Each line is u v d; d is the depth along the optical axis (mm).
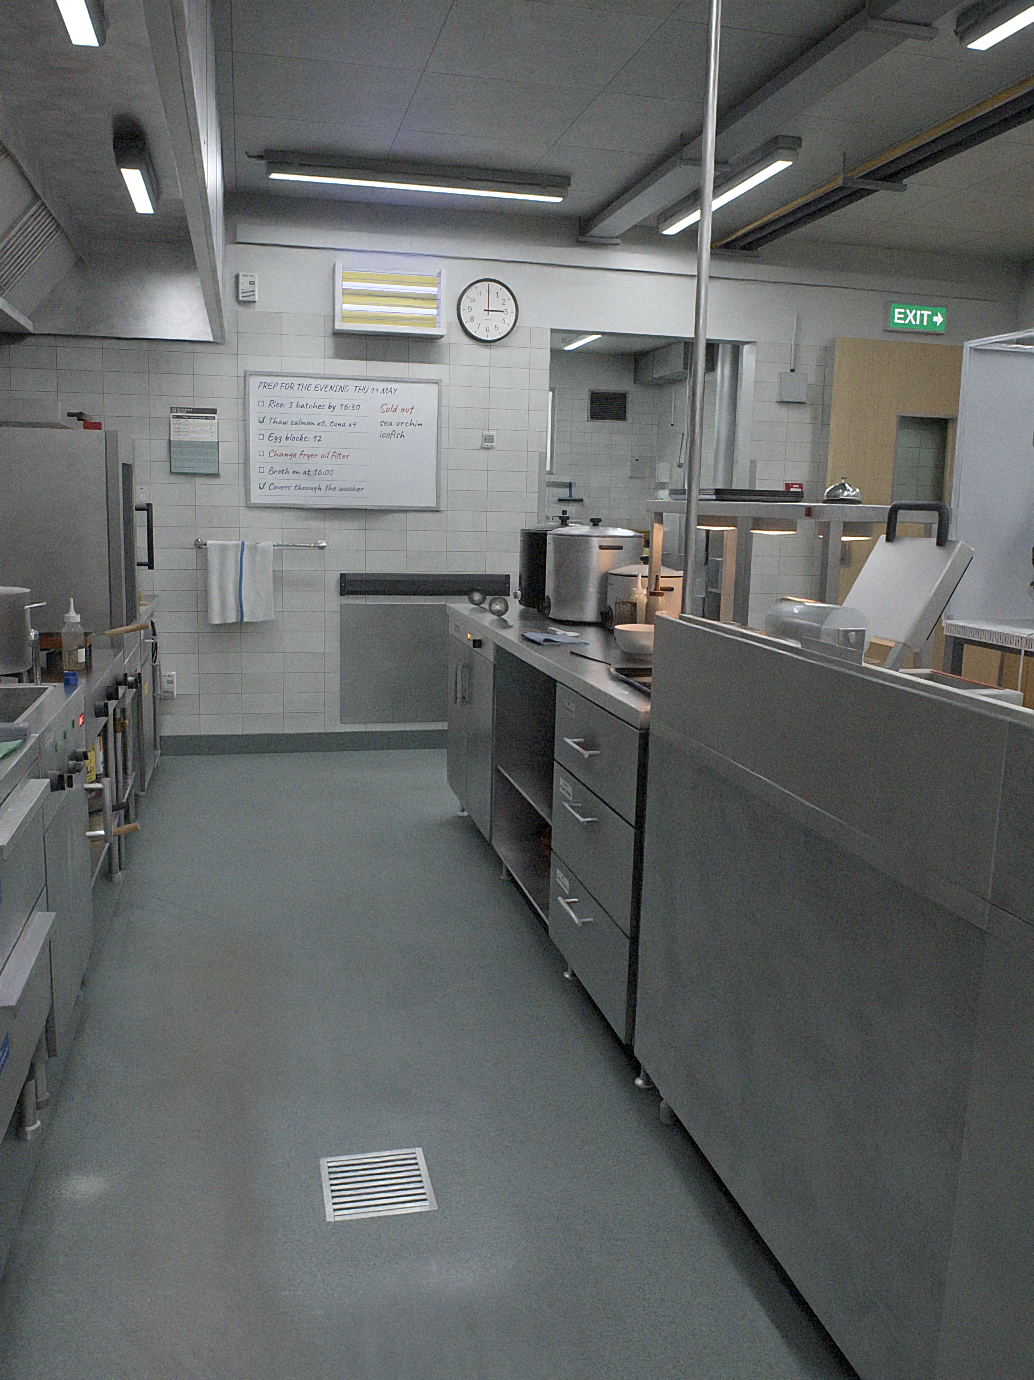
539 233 5364
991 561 4013
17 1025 1862
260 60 3462
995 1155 1177
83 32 2427
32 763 2065
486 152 4363
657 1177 2100
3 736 2034
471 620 3908
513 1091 2400
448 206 5198
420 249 5212
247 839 4108
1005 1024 1161
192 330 5041
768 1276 1829
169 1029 2633
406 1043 2601
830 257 5719
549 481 10401
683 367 9202
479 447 5472
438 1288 1784
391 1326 1697
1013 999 1148
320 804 4600
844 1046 1484
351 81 3631
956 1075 1244
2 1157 2099
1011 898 1148
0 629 2748
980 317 5969
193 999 2795
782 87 3335
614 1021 2423
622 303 5514
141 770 4239
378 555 5449
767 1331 1703
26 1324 1671
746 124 3674
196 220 2814
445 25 3176
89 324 4937
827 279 5694
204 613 5306
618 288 5496
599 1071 2493
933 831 1281
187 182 2466
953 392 5816
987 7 2875
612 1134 2243
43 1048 2219
